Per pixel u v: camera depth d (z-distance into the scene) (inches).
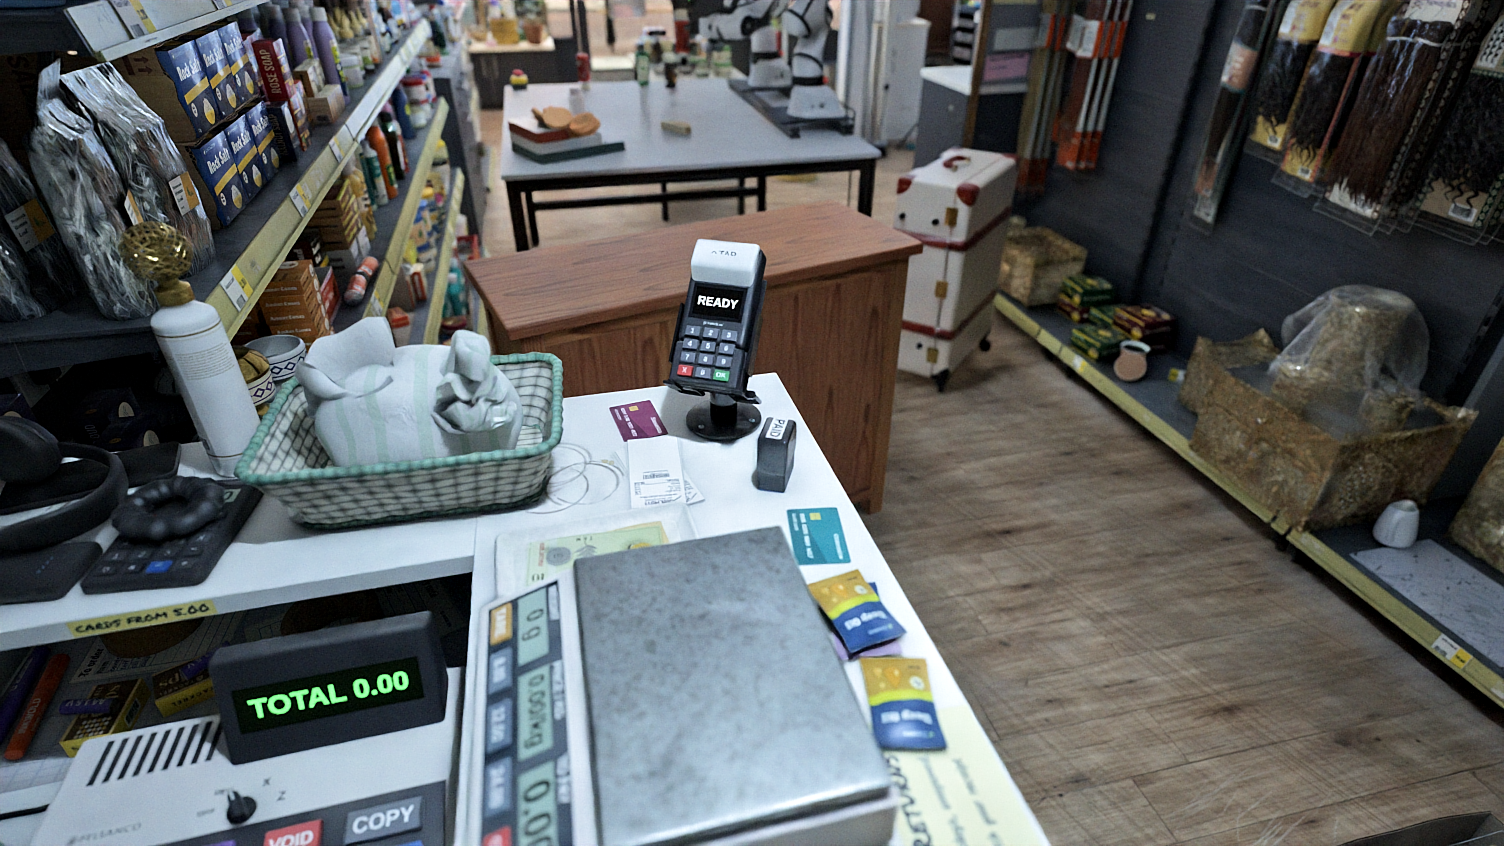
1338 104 81.99
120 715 33.15
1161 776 65.11
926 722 24.21
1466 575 76.81
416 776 28.42
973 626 78.40
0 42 29.32
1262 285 99.76
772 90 142.44
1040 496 95.93
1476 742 68.24
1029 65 138.01
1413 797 63.98
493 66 273.43
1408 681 73.40
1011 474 99.69
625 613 24.78
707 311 35.33
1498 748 67.81
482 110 281.04
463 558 30.91
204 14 40.73
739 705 21.92
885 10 226.37
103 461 33.99
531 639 25.15
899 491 96.67
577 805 20.16
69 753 32.54
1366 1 78.49
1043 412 112.07
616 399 40.81
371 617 36.29
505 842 19.89
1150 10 111.93
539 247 167.21
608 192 200.22
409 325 89.49
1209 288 107.73
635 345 67.43
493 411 31.58
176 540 30.65
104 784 28.03
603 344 65.93
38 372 47.66
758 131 123.08
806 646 23.68
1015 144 144.66
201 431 33.92
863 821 20.23
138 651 36.56
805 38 120.06
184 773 28.33
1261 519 92.48
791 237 77.46
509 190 103.76
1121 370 108.39
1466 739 68.47
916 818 21.97
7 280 34.38
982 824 21.84
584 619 24.58
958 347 114.21
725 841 19.36
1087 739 67.87
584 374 66.39
